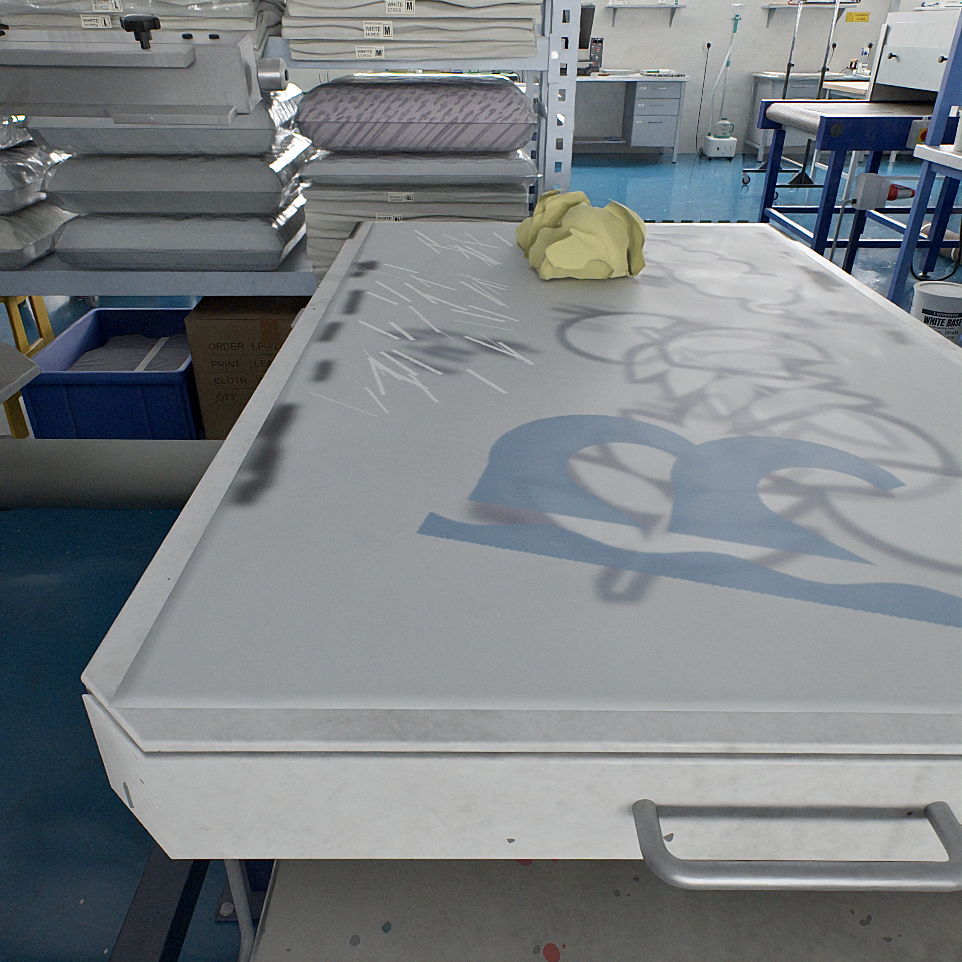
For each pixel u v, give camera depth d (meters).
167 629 0.371
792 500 0.476
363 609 0.384
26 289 1.961
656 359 0.678
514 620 0.378
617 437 0.548
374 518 0.455
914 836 0.338
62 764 1.523
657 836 0.312
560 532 0.444
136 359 2.362
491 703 0.331
